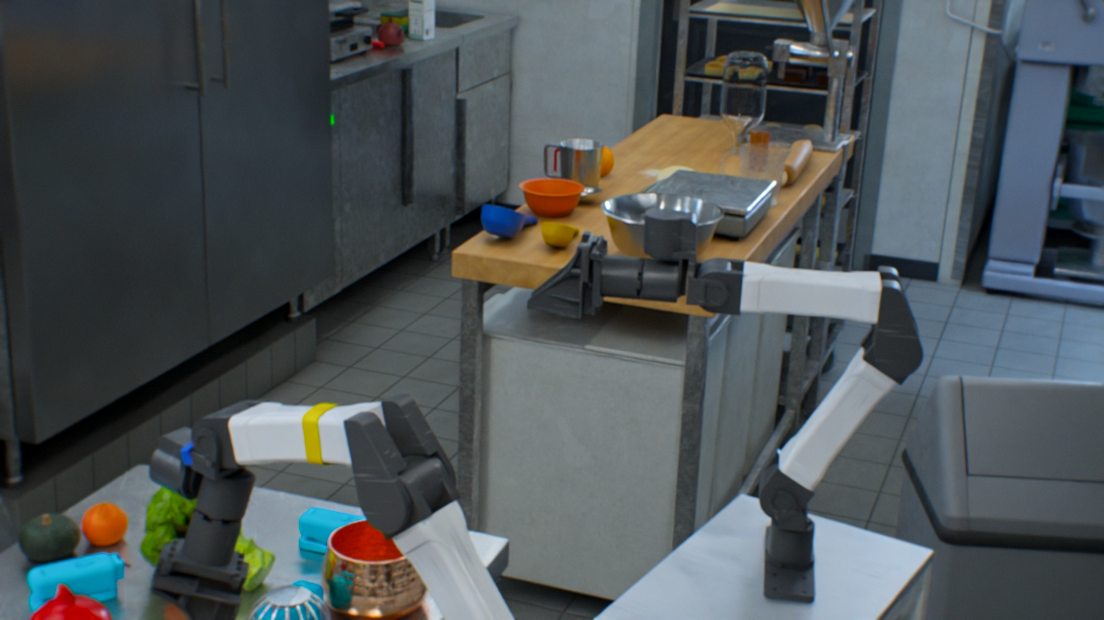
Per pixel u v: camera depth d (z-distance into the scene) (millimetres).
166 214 4110
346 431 1602
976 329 5790
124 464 4229
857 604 2105
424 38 5870
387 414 1652
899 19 6064
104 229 3867
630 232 3237
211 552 1775
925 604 2281
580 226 3580
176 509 1958
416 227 5947
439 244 6386
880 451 4692
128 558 2060
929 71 6090
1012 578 2843
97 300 3884
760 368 4150
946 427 2870
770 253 3808
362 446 1595
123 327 4004
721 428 3792
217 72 4243
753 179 3731
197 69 4160
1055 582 2844
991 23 5962
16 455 3856
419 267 6206
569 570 3588
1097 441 2862
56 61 3611
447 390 4993
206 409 4581
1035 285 6118
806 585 2126
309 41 4696
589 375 3408
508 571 3648
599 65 6539
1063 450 2854
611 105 6573
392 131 5621
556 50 6585
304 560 2071
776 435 4362
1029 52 5944
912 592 2209
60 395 3804
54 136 3640
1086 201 6053
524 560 3623
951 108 6103
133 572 2026
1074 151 6082
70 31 3643
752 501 2386
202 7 4024
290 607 1734
